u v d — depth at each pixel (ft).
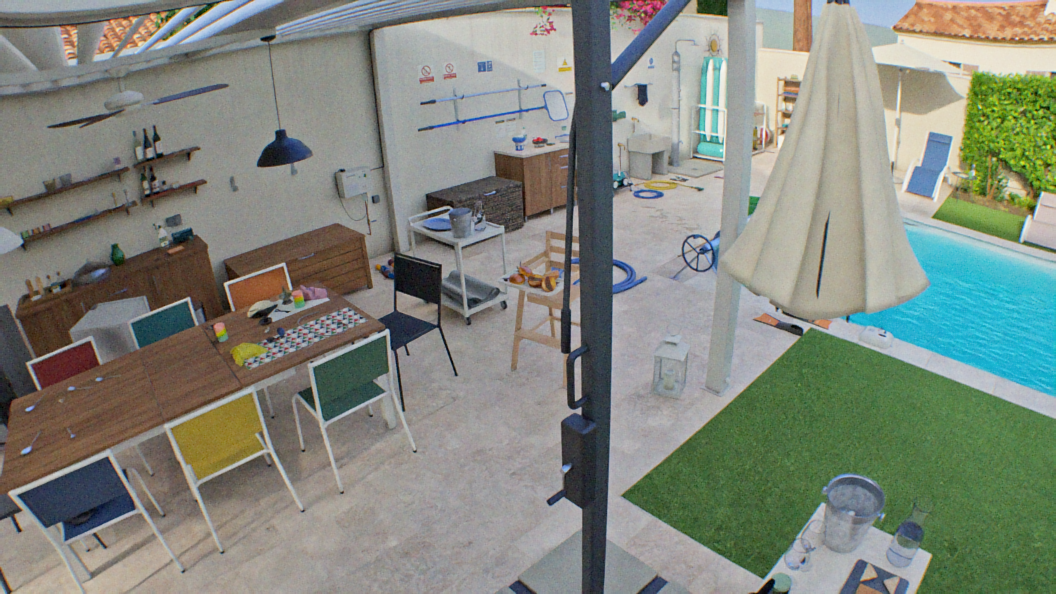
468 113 22.067
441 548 9.083
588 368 5.002
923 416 11.117
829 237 7.822
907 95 29.565
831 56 6.893
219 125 15.710
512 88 22.589
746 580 8.066
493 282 18.571
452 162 22.297
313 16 10.924
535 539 9.206
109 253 14.373
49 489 6.454
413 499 10.134
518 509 9.846
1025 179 25.737
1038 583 6.940
